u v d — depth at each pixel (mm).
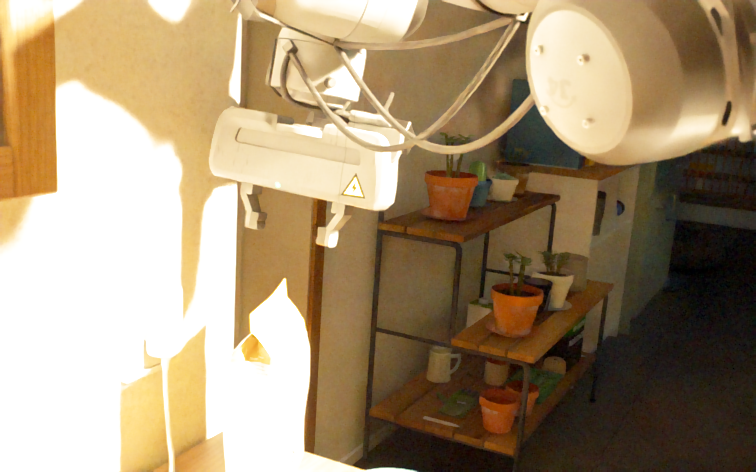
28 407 771
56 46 732
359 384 2604
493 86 3200
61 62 740
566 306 2759
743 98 361
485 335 2459
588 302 2863
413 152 2671
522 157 3058
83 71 763
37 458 791
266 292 2297
